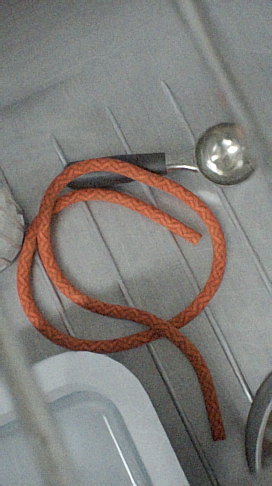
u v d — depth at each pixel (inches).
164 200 21.48
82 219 21.54
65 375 15.98
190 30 2.23
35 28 18.61
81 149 21.99
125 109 22.16
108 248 21.30
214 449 19.94
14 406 2.03
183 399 20.27
